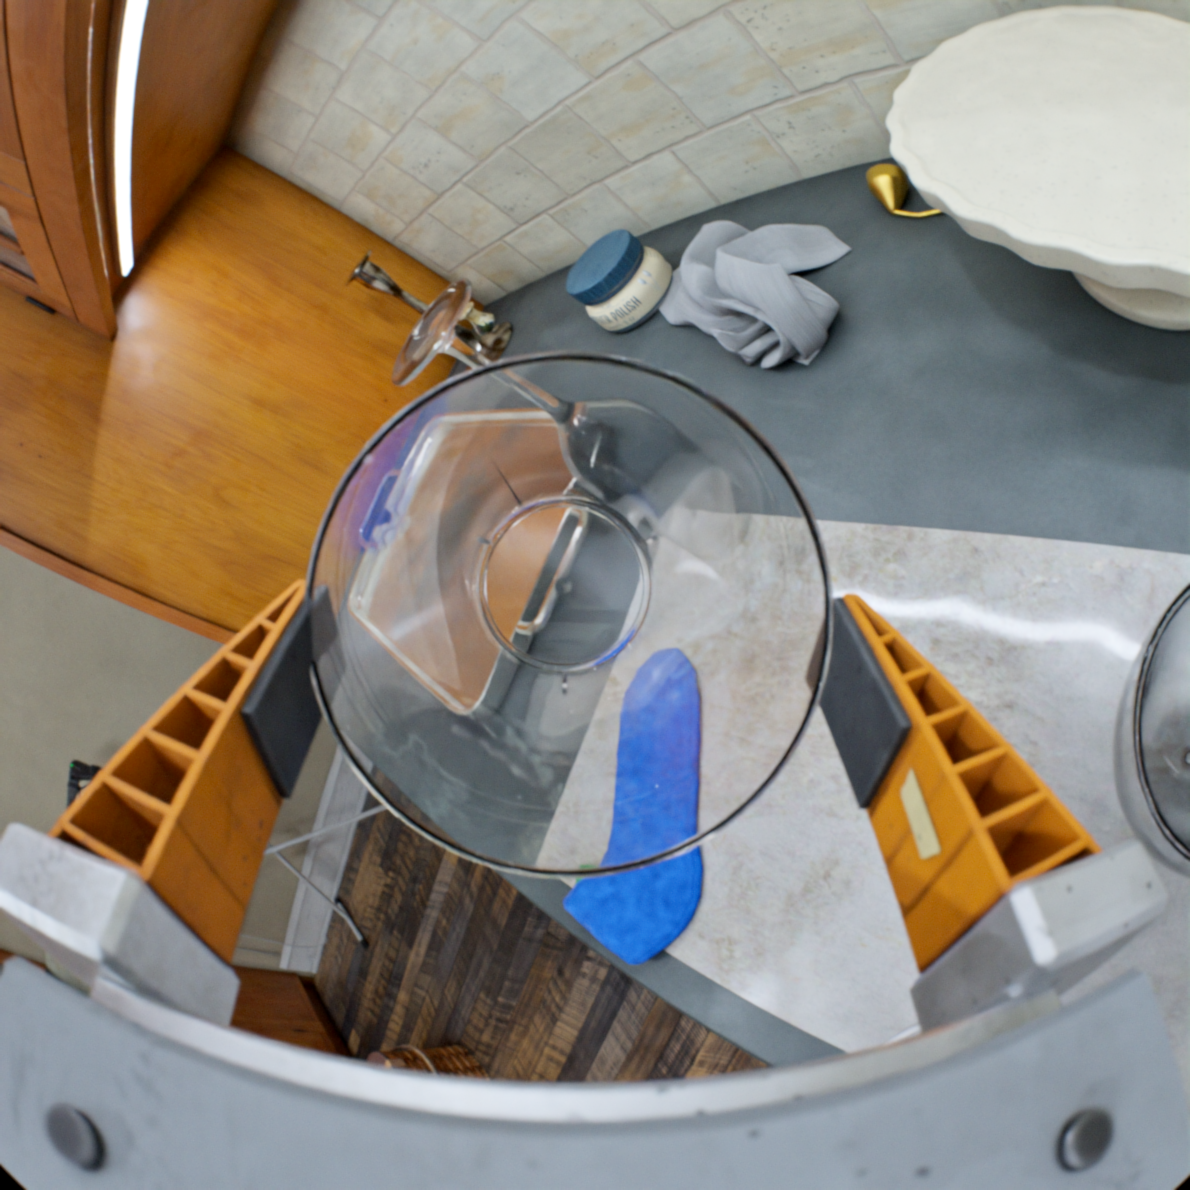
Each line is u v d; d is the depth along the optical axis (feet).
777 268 1.130
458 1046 4.897
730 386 1.384
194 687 0.236
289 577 2.439
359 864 7.604
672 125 1.445
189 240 1.877
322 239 2.287
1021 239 0.530
